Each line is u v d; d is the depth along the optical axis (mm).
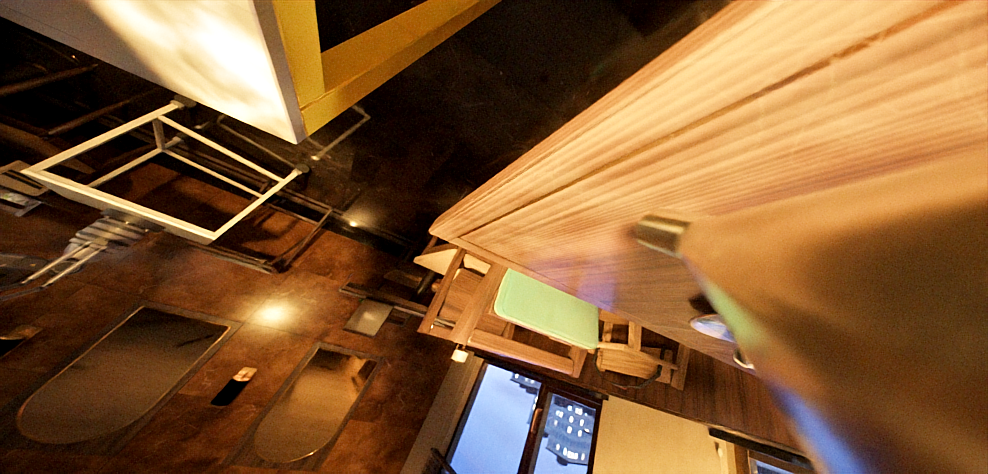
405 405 2385
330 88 246
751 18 79
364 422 2200
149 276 1875
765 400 926
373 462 2144
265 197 1448
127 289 1805
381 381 2355
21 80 1247
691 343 470
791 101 94
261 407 1935
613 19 587
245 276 2133
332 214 2336
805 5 73
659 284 271
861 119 94
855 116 93
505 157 1085
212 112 1354
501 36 678
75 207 1429
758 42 82
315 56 201
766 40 81
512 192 191
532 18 625
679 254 93
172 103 1233
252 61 171
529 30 649
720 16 93
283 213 2409
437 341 2709
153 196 2021
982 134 88
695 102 103
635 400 1226
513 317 555
